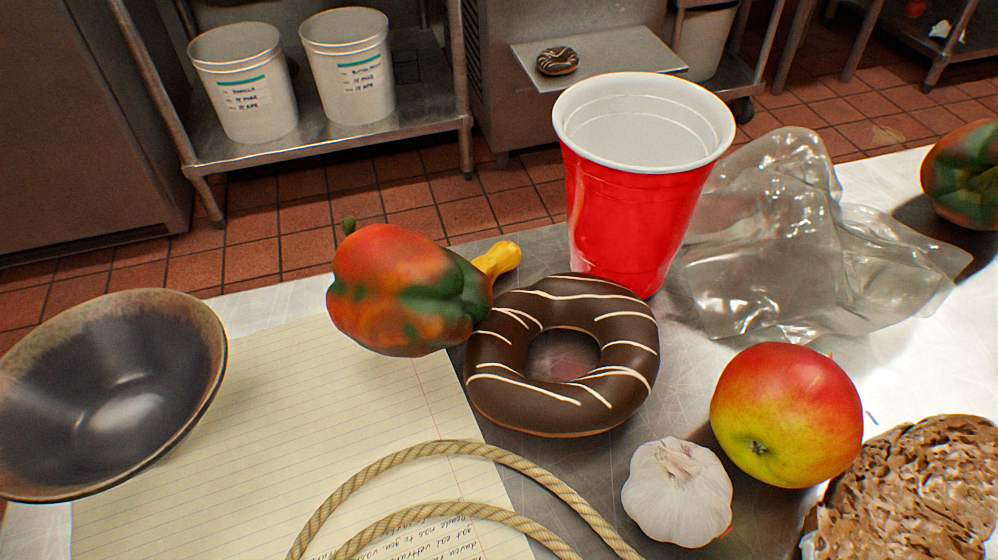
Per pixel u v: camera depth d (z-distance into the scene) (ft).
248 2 6.571
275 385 1.160
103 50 4.625
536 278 1.338
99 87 4.455
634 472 0.928
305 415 1.113
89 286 5.440
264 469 1.041
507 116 5.845
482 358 1.056
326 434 1.085
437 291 0.999
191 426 0.906
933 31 7.240
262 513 0.988
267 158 5.485
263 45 5.604
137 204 5.208
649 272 1.203
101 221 5.223
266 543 0.954
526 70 5.012
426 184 6.341
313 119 5.813
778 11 5.986
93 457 1.010
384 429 1.090
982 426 1.000
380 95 5.611
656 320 1.249
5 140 4.517
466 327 1.038
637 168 0.960
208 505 0.998
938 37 7.283
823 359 0.922
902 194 1.508
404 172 6.494
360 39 5.843
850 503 0.932
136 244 5.814
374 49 5.280
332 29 5.713
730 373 0.959
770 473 0.905
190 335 1.083
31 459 0.937
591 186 1.051
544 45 5.308
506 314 1.134
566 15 5.278
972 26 7.480
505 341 1.095
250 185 6.408
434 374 1.169
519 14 5.154
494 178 6.383
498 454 1.028
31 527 0.978
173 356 1.108
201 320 1.065
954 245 1.378
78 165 4.817
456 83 5.525
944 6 7.897
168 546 0.953
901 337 1.202
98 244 5.576
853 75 7.726
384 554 0.939
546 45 5.307
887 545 0.880
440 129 5.781
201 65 5.011
